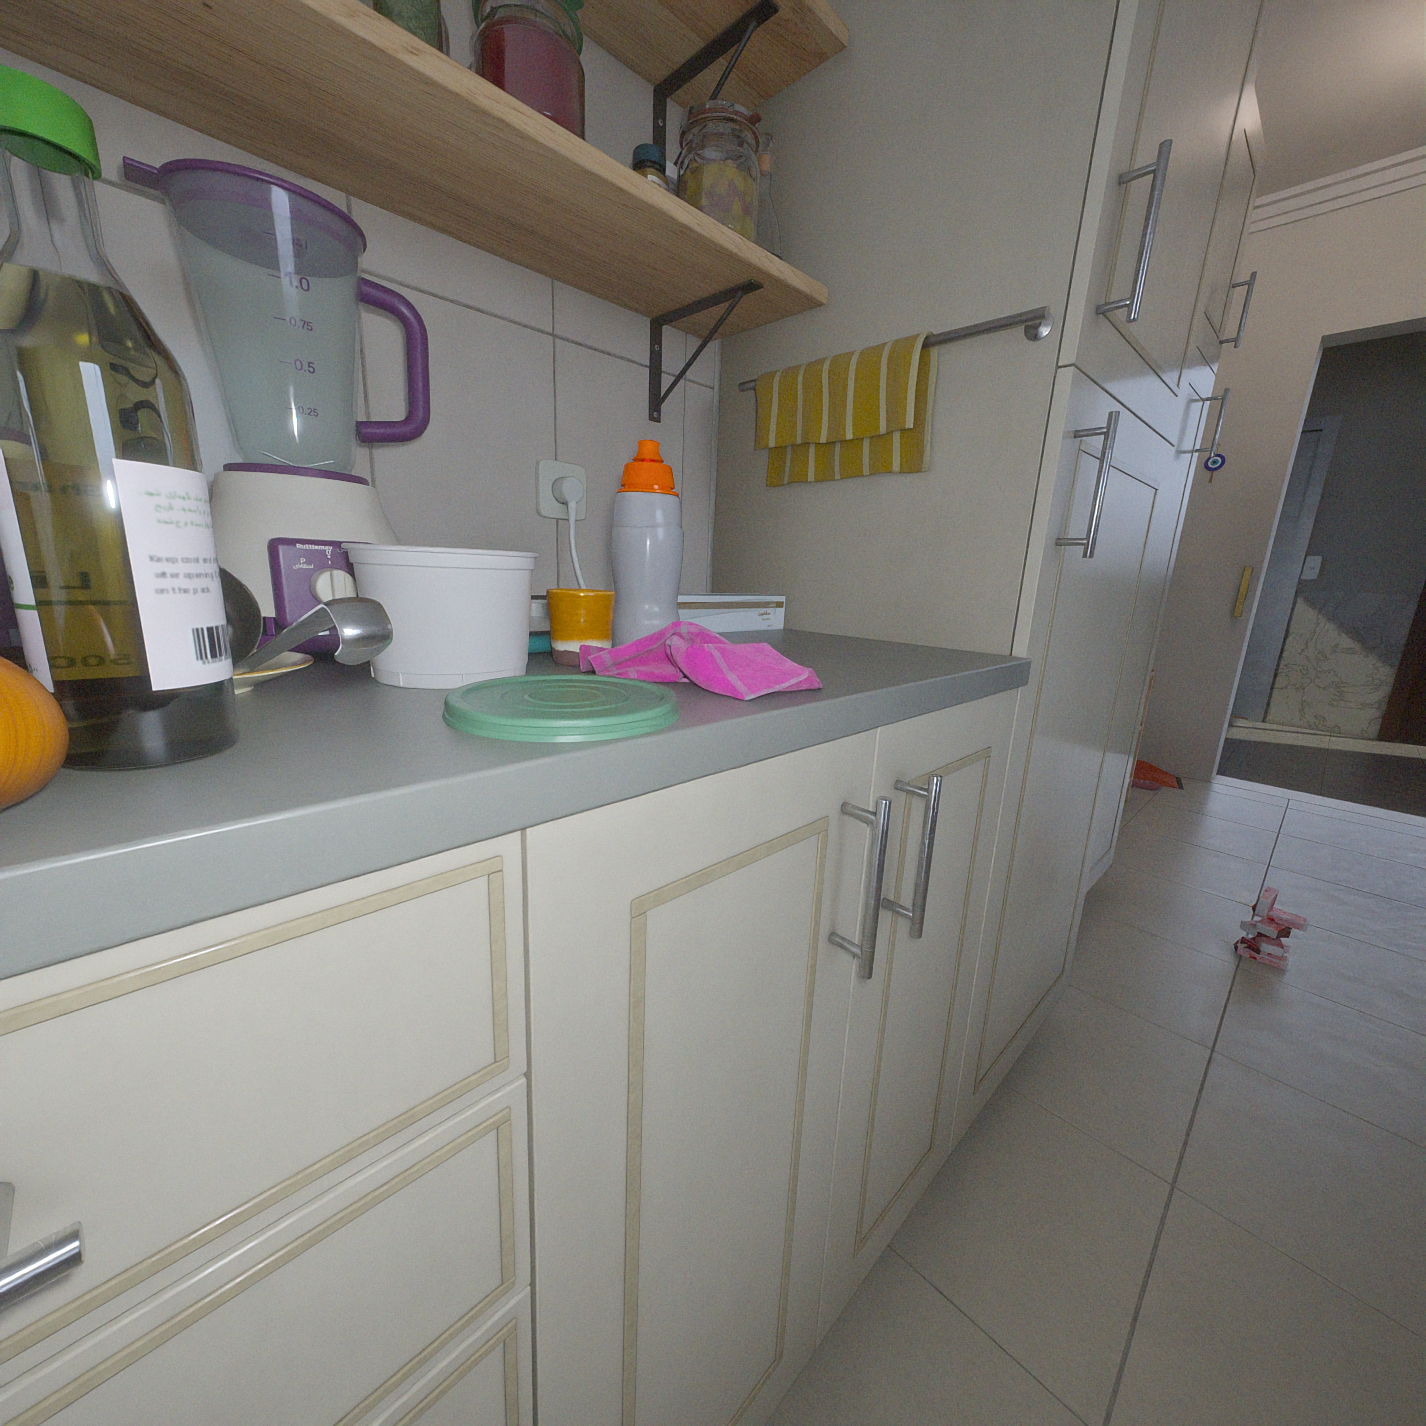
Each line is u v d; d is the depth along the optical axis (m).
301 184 0.662
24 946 0.190
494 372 0.833
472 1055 0.320
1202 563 3.164
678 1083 0.448
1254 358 2.942
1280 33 2.005
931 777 0.571
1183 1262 0.946
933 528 0.855
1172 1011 1.490
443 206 0.699
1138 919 1.888
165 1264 0.240
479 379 0.821
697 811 0.407
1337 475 4.348
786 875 0.497
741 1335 0.589
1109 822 1.846
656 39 0.836
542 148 0.594
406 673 0.448
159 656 0.257
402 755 0.301
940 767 0.670
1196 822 2.688
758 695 0.457
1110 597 1.019
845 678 0.576
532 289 0.848
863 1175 0.729
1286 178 2.686
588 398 0.936
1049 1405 0.778
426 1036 0.300
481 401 0.828
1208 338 1.538
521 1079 0.347
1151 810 2.806
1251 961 1.706
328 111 0.562
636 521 0.595
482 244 0.778
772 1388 0.659
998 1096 1.221
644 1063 0.417
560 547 0.950
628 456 1.005
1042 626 0.814
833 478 0.935
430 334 0.771
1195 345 1.081
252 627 0.443
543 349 0.874
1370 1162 1.130
